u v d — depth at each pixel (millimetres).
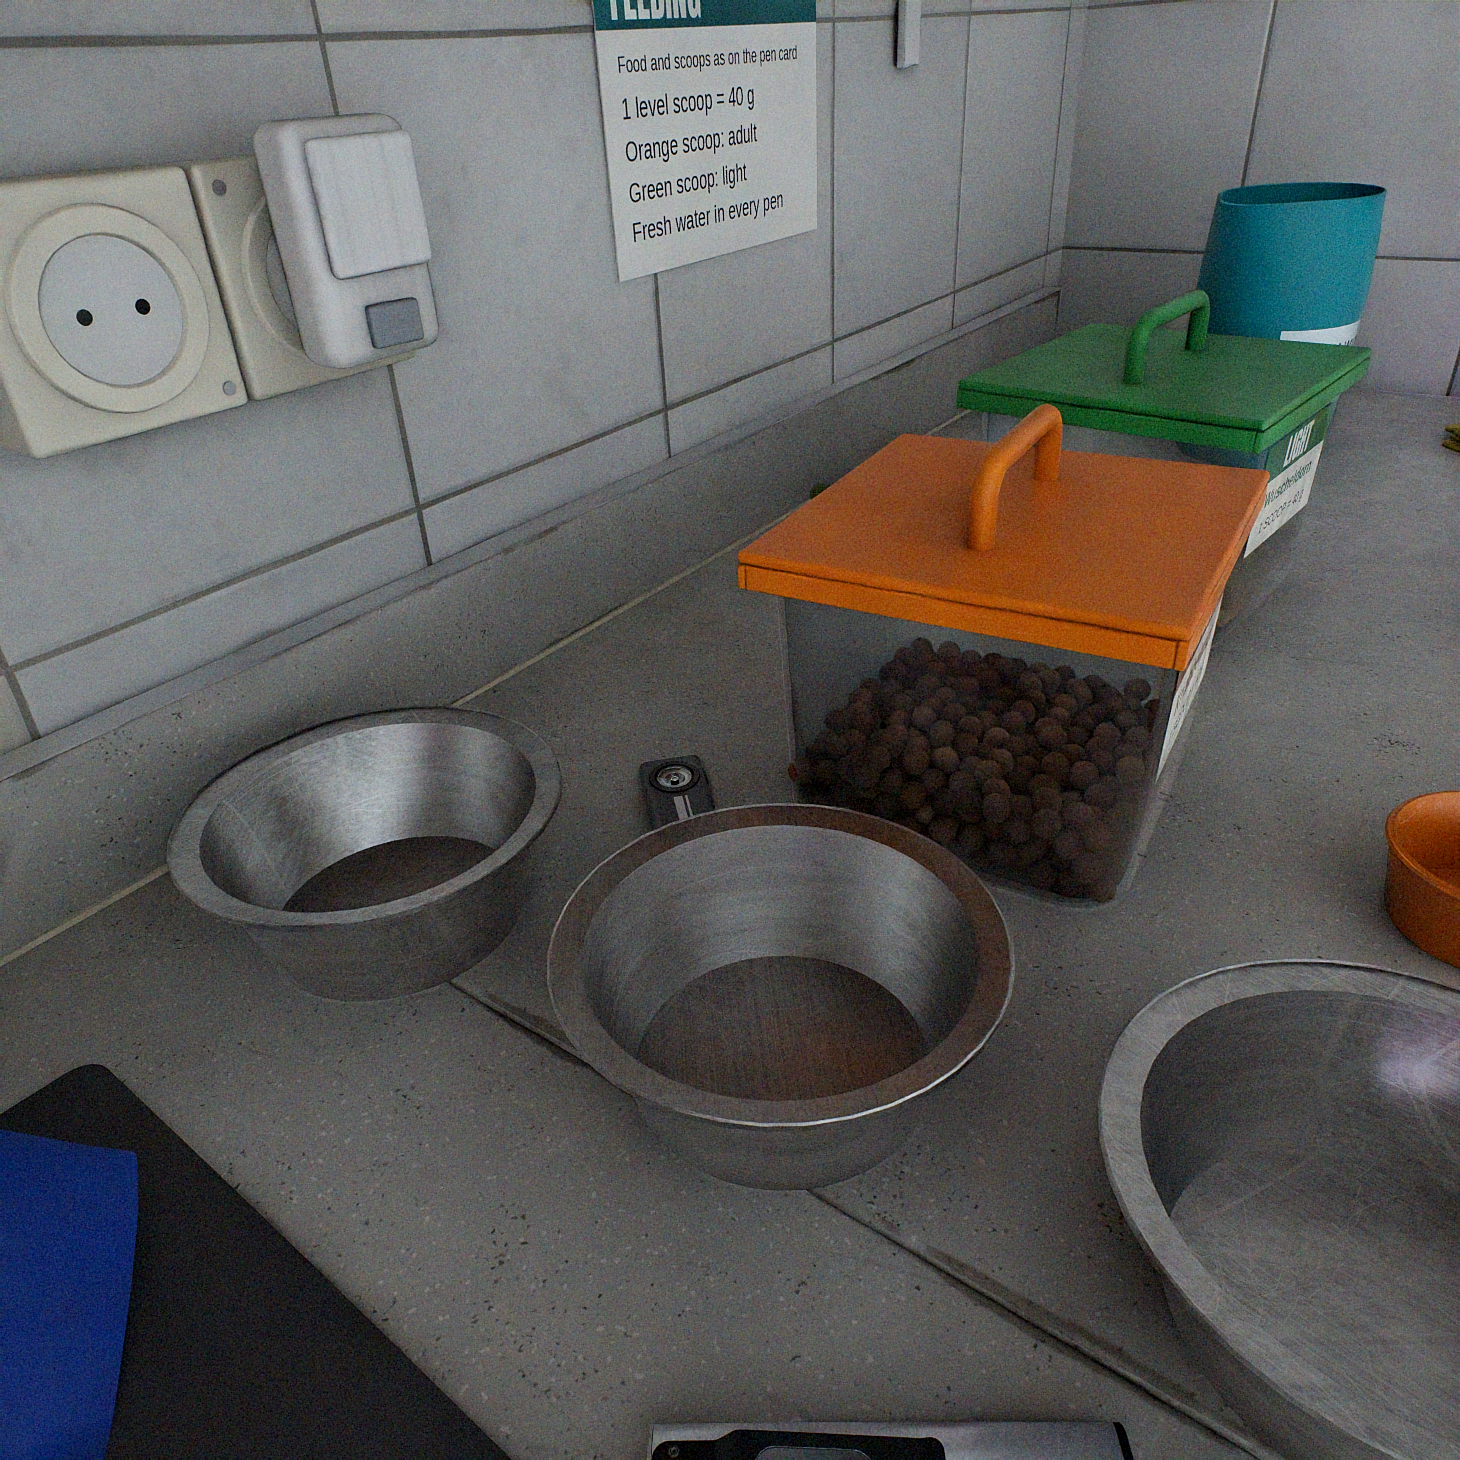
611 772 530
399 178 424
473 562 577
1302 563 691
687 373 709
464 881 379
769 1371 287
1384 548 703
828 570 398
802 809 403
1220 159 1023
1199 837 464
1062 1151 338
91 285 390
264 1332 299
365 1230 328
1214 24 983
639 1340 295
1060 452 459
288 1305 305
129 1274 309
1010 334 1042
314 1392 285
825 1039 378
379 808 483
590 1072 373
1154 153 1051
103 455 437
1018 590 373
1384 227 975
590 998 339
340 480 524
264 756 456
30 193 369
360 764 476
